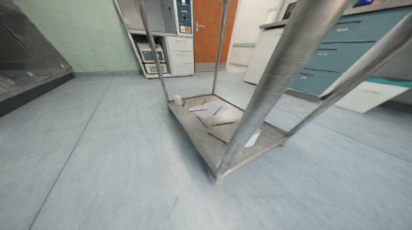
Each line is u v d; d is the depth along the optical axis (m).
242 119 0.129
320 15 0.053
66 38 1.454
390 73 0.988
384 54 0.226
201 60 2.392
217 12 1.904
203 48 2.229
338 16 0.054
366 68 0.250
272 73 0.080
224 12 0.523
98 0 1.361
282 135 0.492
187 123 0.549
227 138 0.463
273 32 1.195
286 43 0.066
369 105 0.906
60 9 1.288
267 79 0.084
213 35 2.142
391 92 0.800
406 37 0.203
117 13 1.500
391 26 0.658
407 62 0.909
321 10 0.052
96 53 1.680
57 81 1.352
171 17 1.344
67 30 1.413
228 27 2.170
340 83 1.070
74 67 1.679
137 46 1.670
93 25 1.479
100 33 1.557
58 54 1.492
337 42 0.936
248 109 0.114
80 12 1.363
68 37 1.456
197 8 1.739
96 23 1.479
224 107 0.719
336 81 0.940
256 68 1.521
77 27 1.432
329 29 0.057
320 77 1.000
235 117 0.614
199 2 1.699
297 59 0.068
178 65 1.829
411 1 0.584
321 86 1.016
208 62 2.507
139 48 1.595
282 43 0.069
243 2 3.113
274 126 0.527
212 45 2.273
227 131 0.504
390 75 0.991
